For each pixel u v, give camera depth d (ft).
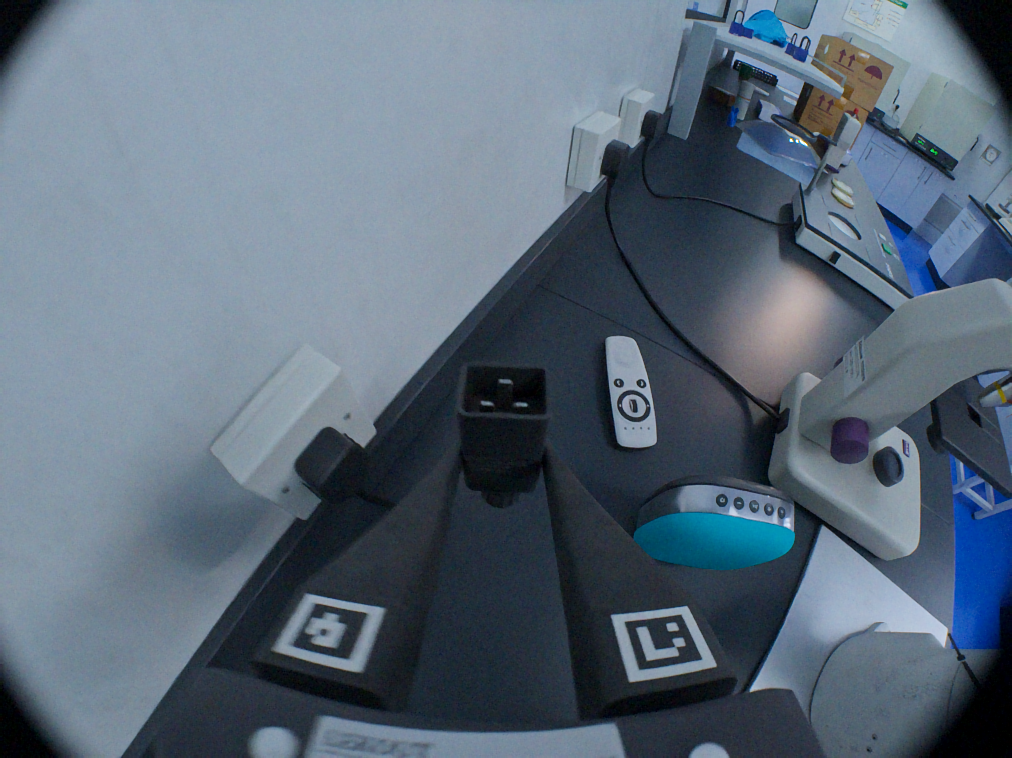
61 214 0.225
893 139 6.570
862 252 1.716
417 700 0.821
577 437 1.282
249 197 0.454
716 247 1.884
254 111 0.381
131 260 0.333
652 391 1.379
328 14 0.367
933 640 0.508
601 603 0.224
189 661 0.669
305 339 0.710
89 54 0.166
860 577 0.892
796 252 1.942
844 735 0.520
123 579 0.445
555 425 1.306
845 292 1.771
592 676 0.180
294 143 0.468
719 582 0.989
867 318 1.658
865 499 0.919
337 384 0.681
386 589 0.234
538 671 0.877
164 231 0.359
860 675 0.599
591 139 1.290
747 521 0.714
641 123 1.703
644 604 0.216
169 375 0.456
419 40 0.531
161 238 0.360
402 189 0.739
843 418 0.892
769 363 1.456
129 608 0.464
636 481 1.193
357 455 0.702
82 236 0.259
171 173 0.328
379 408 1.100
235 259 0.486
